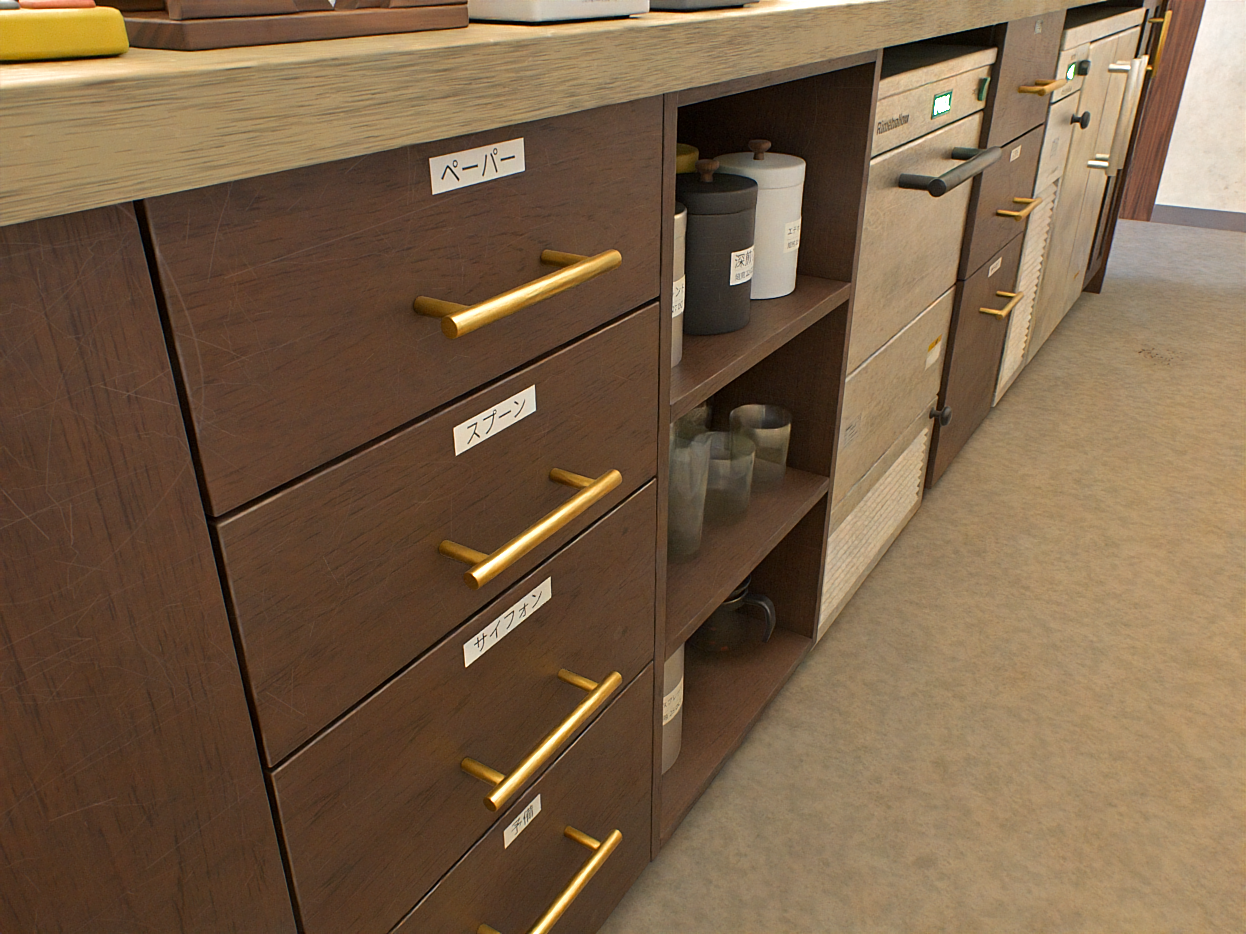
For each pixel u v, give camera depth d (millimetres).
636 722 906
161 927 484
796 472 1234
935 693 1386
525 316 609
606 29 552
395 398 529
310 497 495
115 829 446
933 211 1352
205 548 449
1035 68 1607
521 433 637
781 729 1321
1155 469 1992
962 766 1262
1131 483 1939
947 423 1621
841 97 1035
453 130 468
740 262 932
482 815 714
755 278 1042
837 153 1060
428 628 604
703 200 894
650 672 905
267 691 504
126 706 434
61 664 403
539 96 516
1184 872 1119
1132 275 3197
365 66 415
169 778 465
